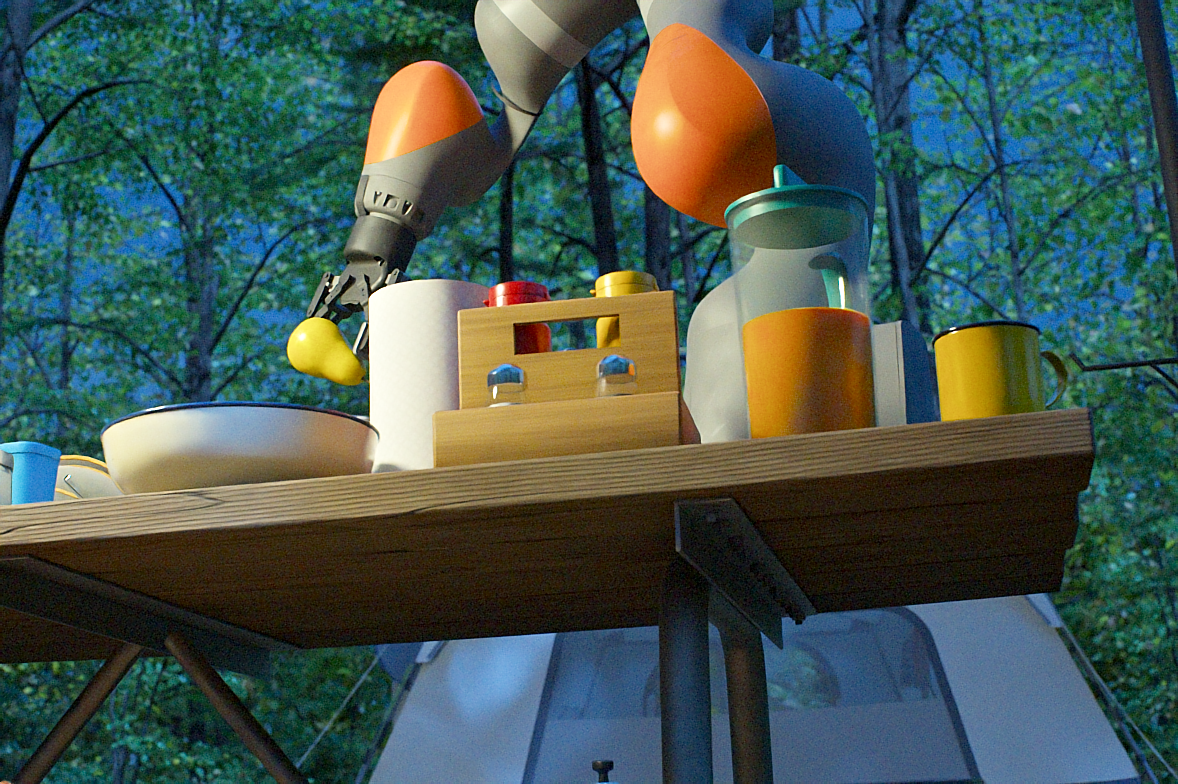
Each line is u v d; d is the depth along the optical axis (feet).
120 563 5.274
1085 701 18.603
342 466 5.207
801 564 5.749
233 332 128.463
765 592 6.186
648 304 5.104
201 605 6.077
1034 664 18.958
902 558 5.738
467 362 5.149
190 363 146.211
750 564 5.623
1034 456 4.453
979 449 4.486
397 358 5.665
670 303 5.094
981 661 19.059
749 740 6.216
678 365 5.051
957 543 5.527
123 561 5.244
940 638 19.291
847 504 4.856
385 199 6.916
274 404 5.041
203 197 65.952
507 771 18.576
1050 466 4.519
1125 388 124.180
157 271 96.632
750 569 5.628
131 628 5.981
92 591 5.663
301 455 5.090
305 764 93.825
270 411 5.041
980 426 4.499
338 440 5.171
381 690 111.692
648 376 5.055
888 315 62.957
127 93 98.309
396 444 5.603
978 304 113.566
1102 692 18.494
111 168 110.190
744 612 5.782
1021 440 4.469
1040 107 110.179
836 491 4.686
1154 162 63.632
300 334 6.769
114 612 5.870
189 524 4.887
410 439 5.585
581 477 4.686
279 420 5.050
